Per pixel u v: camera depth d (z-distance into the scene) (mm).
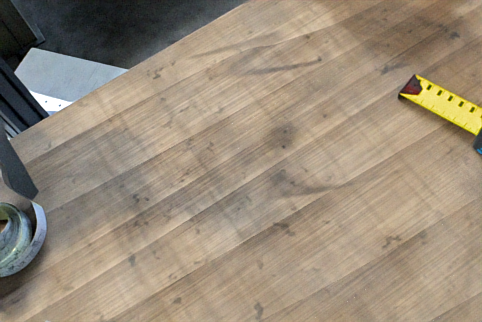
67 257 413
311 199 410
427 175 406
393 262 377
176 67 494
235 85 474
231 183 426
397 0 497
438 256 374
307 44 486
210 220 412
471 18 475
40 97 1052
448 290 362
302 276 381
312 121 444
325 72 467
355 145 428
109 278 400
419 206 395
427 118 431
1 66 776
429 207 393
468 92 437
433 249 377
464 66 451
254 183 423
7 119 822
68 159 459
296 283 379
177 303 384
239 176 428
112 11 1839
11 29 1725
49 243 422
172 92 480
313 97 456
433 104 429
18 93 837
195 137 452
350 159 422
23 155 468
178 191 429
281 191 416
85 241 418
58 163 459
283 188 417
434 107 427
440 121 428
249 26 506
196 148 447
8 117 816
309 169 423
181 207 421
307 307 370
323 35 488
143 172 442
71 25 1833
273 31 499
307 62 476
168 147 451
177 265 398
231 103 465
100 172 448
